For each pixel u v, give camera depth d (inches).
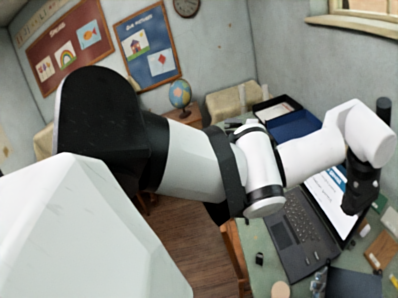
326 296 12.74
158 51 74.18
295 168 10.74
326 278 14.01
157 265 3.10
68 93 5.76
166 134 8.37
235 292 45.20
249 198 10.32
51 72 73.01
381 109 8.24
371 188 10.08
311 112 43.64
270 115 48.92
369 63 20.02
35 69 70.93
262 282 20.53
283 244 22.59
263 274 21.26
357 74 23.65
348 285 12.20
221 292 46.58
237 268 30.10
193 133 9.54
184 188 9.08
